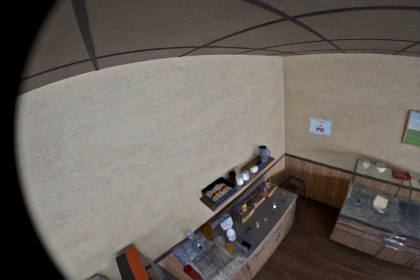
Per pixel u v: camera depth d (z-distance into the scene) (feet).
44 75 1.002
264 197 6.819
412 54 3.227
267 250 5.792
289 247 6.916
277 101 7.727
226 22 1.588
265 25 1.826
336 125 6.860
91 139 2.274
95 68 1.911
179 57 3.514
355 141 6.474
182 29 1.547
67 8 0.385
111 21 0.793
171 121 3.739
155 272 2.942
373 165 5.880
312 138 7.989
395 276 3.856
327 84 6.440
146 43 1.697
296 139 8.694
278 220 5.713
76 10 0.441
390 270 4.228
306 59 6.604
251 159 6.891
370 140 5.966
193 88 4.052
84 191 2.176
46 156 1.512
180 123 3.957
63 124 1.768
